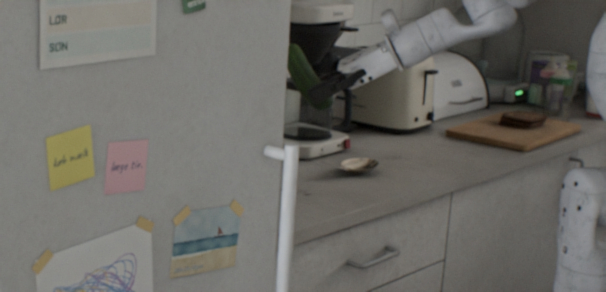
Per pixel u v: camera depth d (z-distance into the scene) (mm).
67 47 1236
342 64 1751
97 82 1284
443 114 2572
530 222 2355
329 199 1873
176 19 1357
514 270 2351
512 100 2770
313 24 2174
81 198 1307
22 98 1208
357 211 1812
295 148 1498
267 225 1589
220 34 1422
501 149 2274
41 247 1278
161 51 1350
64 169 1275
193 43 1389
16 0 1173
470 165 2131
